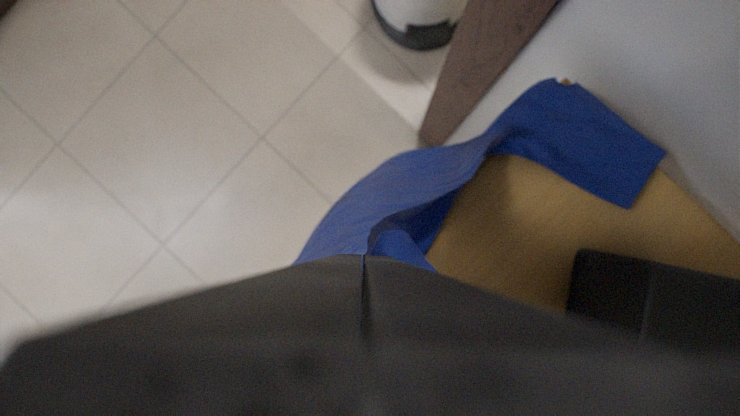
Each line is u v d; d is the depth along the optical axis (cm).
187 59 109.3
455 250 33.8
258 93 109.0
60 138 110.9
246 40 108.7
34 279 112.2
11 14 110.4
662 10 25.5
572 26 32.7
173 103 109.7
